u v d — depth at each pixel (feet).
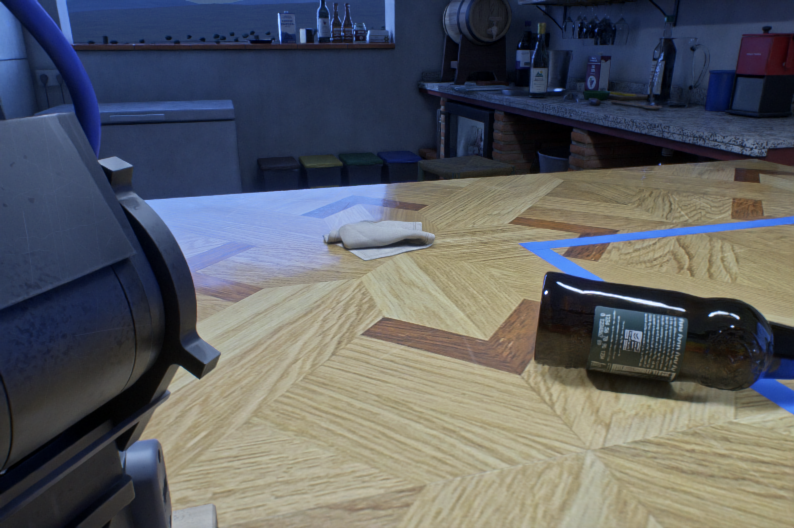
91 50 10.645
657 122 5.668
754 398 1.386
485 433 1.265
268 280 2.099
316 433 1.268
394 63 12.150
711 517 1.038
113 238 0.541
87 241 0.518
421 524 1.026
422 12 11.966
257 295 1.973
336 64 11.851
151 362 0.617
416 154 12.920
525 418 1.316
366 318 1.802
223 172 9.927
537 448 1.217
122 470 0.716
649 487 1.109
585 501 1.075
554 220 2.800
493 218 2.837
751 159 4.257
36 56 10.445
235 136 9.816
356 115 12.292
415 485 1.117
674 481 1.124
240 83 11.488
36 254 0.476
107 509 0.680
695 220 2.789
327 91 11.977
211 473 1.151
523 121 8.928
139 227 0.581
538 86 8.239
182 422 1.308
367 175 11.663
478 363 1.544
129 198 0.593
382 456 1.196
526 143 9.061
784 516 1.039
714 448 1.215
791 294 1.960
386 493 1.097
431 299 1.935
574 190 3.376
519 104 8.176
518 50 10.518
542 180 3.629
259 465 1.172
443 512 1.052
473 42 11.059
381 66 12.100
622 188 3.417
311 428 1.285
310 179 11.382
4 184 0.476
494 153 9.219
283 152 12.141
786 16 6.159
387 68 12.146
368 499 1.083
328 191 3.381
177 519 0.984
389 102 12.387
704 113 6.387
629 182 3.565
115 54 10.761
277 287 2.038
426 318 1.800
